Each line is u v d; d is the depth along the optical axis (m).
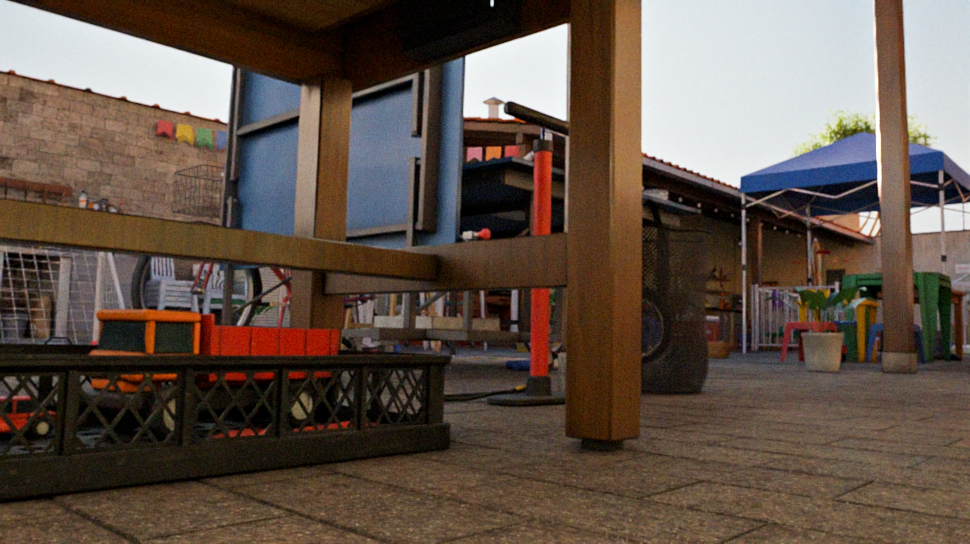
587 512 0.592
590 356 0.921
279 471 0.730
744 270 8.494
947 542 0.515
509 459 0.840
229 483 0.664
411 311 2.469
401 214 2.614
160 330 0.860
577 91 0.967
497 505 0.609
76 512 0.552
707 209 16.027
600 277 0.920
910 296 3.772
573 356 0.938
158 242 0.838
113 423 0.631
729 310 17.825
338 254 1.015
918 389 2.351
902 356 3.718
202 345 0.909
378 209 2.703
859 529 0.551
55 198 7.874
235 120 3.367
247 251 0.917
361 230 2.692
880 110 3.886
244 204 3.354
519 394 1.606
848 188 9.543
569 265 0.953
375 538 0.507
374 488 0.664
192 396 0.683
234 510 0.566
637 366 0.942
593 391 0.913
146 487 0.638
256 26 1.355
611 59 0.936
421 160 2.479
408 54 1.288
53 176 7.869
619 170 0.931
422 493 0.654
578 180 0.955
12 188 7.579
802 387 2.348
